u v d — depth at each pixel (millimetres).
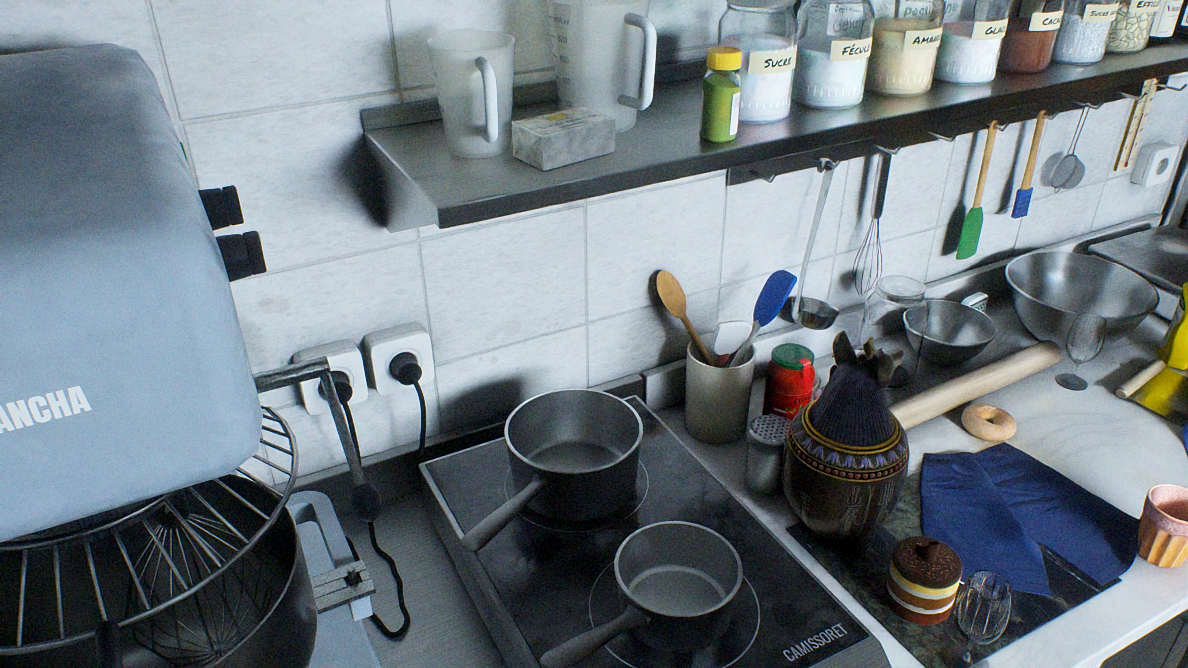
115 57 764
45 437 495
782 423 1325
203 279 507
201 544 611
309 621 769
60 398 488
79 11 881
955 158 1617
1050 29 1234
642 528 1041
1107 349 1684
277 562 872
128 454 523
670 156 989
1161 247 1853
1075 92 1262
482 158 986
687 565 1073
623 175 958
